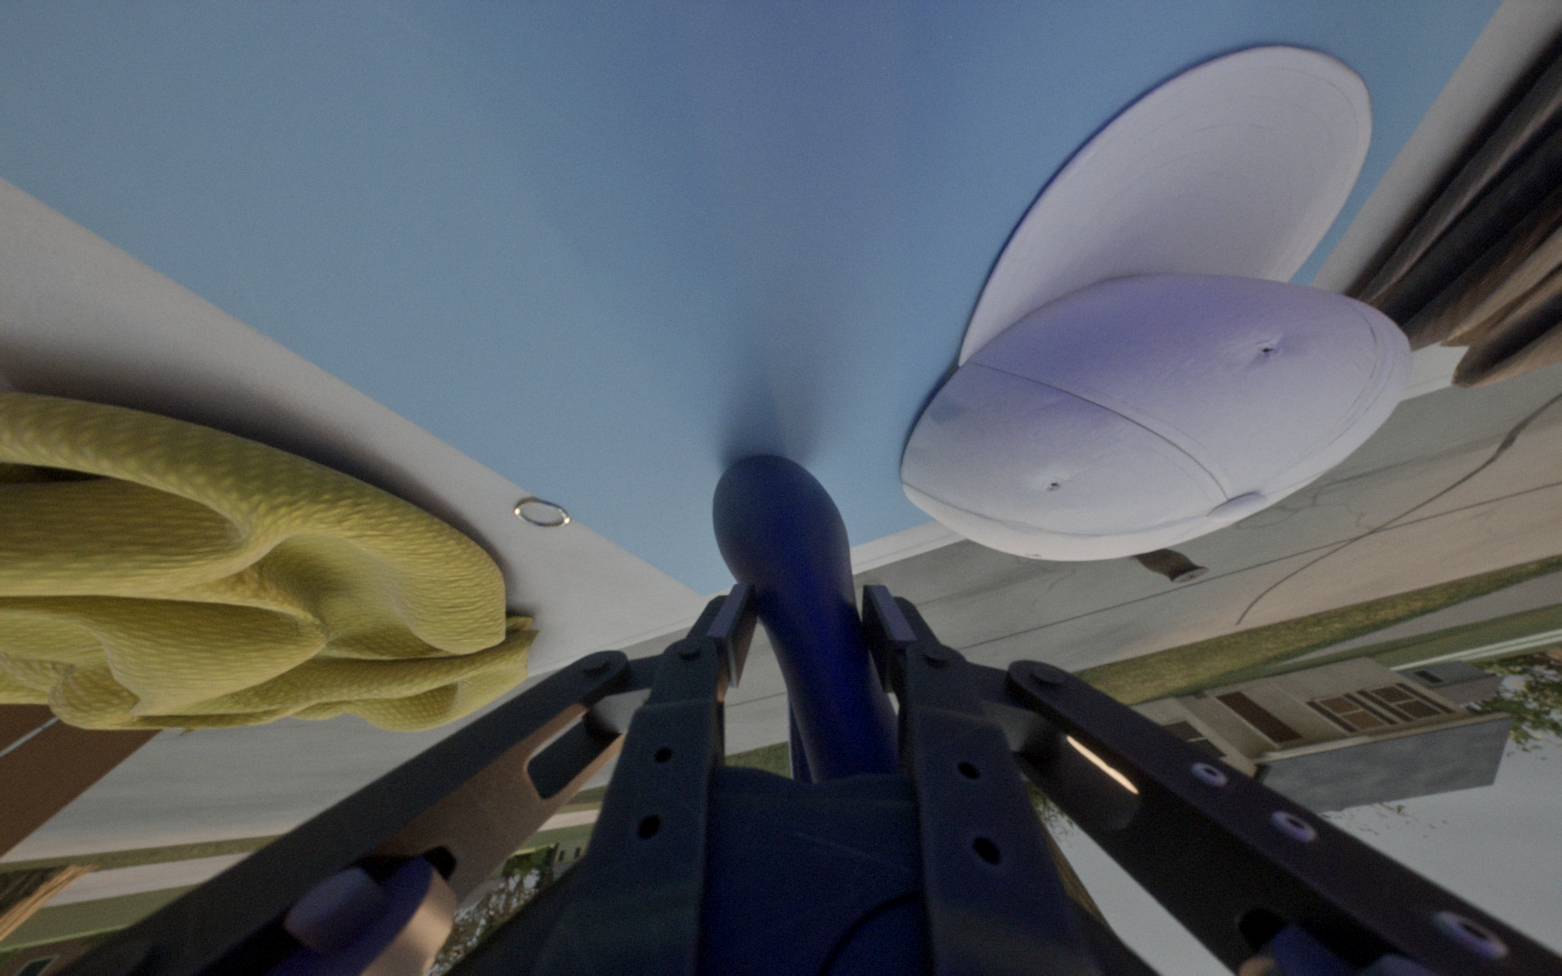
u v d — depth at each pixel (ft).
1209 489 0.428
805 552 0.397
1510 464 6.183
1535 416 5.031
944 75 0.343
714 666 0.224
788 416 0.616
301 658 0.689
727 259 0.428
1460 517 8.001
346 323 0.416
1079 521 0.495
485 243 0.382
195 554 0.459
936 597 6.629
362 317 0.414
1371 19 0.360
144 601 0.564
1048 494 0.483
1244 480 0.420
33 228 0.329
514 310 0.433
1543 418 5.115
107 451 0.383
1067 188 0.417
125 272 0.360
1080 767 0.199
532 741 0.174
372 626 0.852
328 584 0.733
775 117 0.346
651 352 0.497
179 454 0.409
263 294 0.385
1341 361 0.345
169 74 0.278
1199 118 0.388
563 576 0.881
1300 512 6.317
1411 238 0.521
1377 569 10.516
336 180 0.332
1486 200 0.481
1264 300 0.367
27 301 0.365
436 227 0.367
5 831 1.887
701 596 1.073
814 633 0.326
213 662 0.602
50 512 0.426
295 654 0.675
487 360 0.471
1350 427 0.381
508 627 0.999
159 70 0.276
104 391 0.434
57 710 0.630
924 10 0.312
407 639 0.877
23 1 0.248
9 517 0.411
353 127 0.311
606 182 0.362
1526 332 0.528
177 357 0.420
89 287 0.364
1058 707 0.182
